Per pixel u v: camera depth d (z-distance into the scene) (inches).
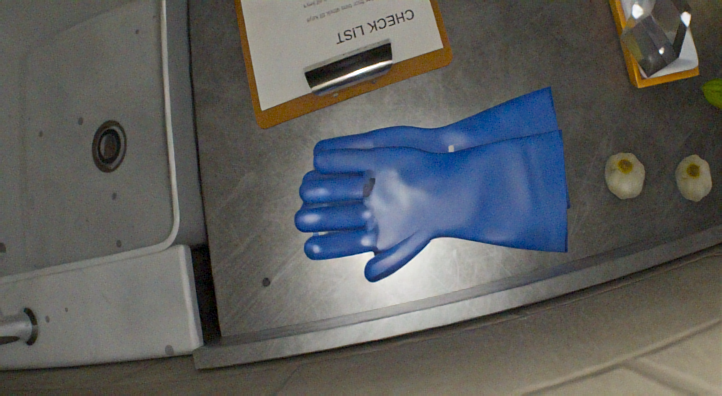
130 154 36.64
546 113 21.54
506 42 22.06
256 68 22.25
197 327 23.61
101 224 36.31
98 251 36.15
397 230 21.06
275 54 22.26
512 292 17.72
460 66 22.05
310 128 22.10
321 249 21.26
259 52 22.30
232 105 22.34
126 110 36.95
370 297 21.42
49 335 23.46
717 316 9.01
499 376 10.36
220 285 21.72
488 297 17.74
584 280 17.63
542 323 14.54
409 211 21.08
